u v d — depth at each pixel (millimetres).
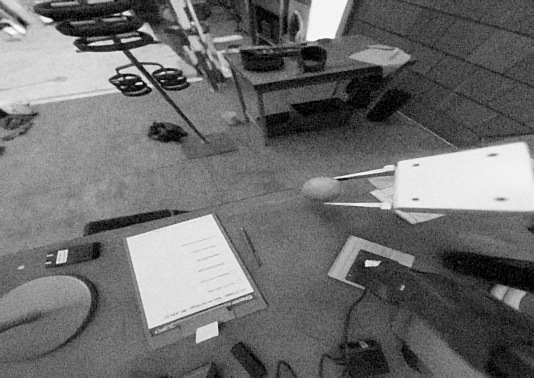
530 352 83
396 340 249
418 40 1321
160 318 263
